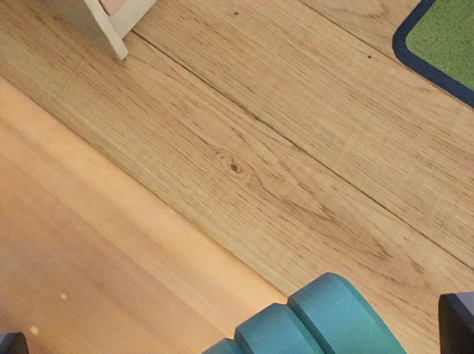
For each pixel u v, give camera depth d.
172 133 1.216
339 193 1.150
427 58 1.184
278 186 1.167
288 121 1.193
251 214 1.160
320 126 1.183
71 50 1.284
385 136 1.164
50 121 0.357
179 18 1.271
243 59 1.234
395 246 1.116
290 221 1.149
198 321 0.321
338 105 1.189
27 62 1.290
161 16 1.277
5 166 0.354
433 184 1.133
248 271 0.324
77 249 0.337
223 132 1.204
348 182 1.155
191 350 0.318
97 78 1.262
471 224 1.109
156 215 0.336
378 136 1.166
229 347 0.129
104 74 1.263
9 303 0.335
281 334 0.125
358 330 0.122
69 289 0.333
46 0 1.278
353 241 1.127
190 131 1.212
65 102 1.258
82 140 0.353
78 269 0.335
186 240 0.331
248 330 0.129
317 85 1.203
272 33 1.239
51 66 1.281
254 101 1.211
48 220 0.343
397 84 1.185
